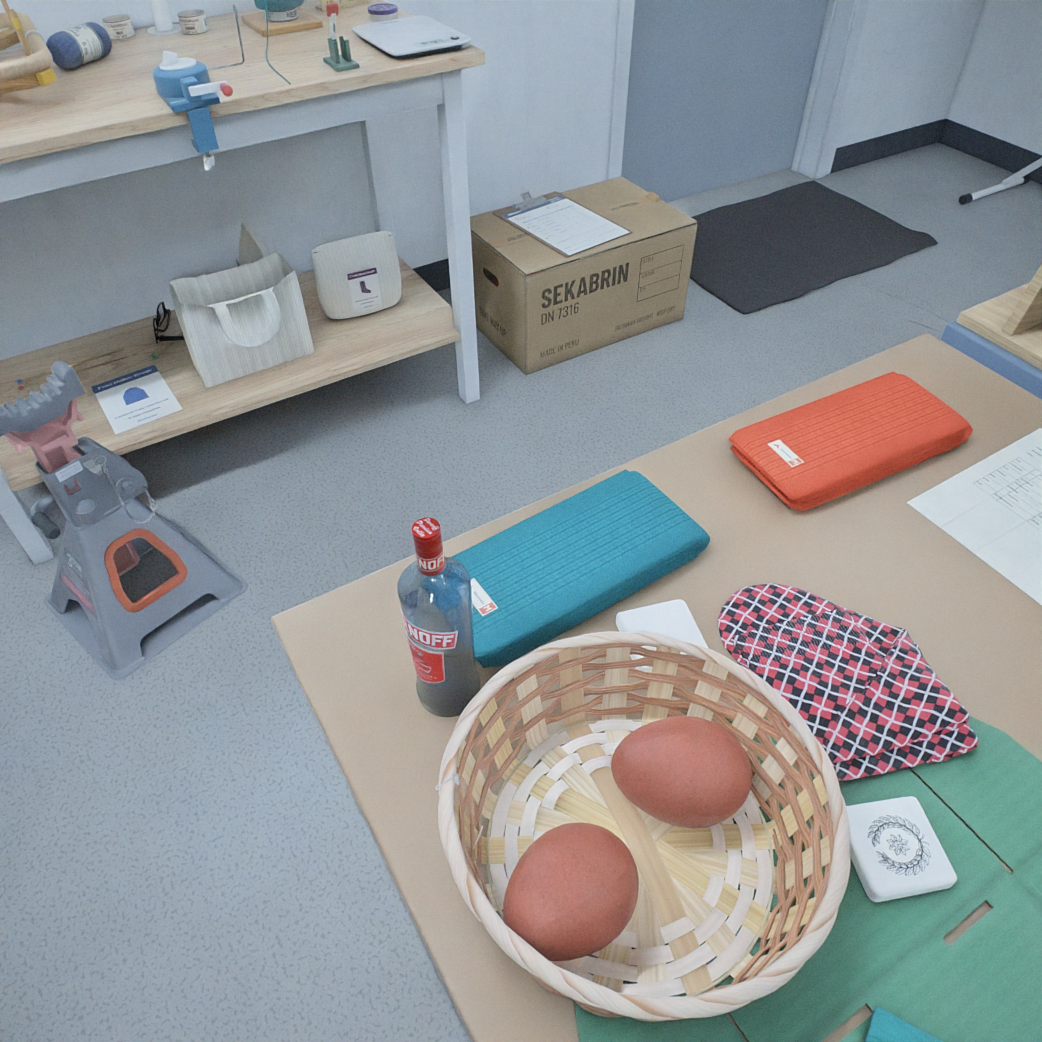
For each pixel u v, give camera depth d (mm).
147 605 1539
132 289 2020
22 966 1163
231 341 1766
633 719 490
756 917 409
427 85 1533
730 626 540
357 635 541
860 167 3191
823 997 383
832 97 2897
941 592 563
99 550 1469
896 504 626
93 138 1258
